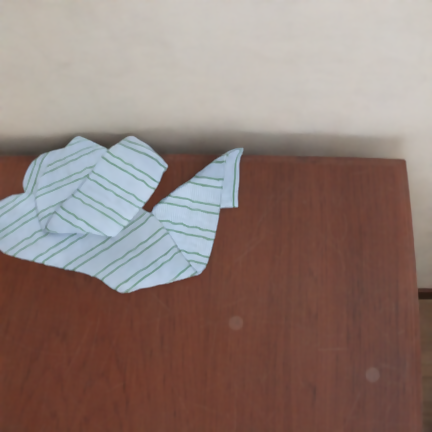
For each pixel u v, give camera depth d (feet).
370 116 1.402
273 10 1.032
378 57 1.146
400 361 1.181
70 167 1.483
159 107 1.448
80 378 1.252
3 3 1.033
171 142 1.652
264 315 1.268
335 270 1.293
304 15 1.038
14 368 1.279
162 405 1.205
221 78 1.292
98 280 1.355
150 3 1.035
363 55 1.146
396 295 1.248
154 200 1.432
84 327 1.306
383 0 0.964
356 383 1.173
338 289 1.272
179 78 1.303
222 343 1.251
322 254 1.314
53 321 1.322
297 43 1.131
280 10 1.030
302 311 1.261
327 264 1.302
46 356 1.284
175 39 1.150
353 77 1.235
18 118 1.544
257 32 1.106
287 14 1.040
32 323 1.325
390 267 1.279
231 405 1.188
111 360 1.263
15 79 1.332
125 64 1.255
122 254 1.359
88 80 1.330
